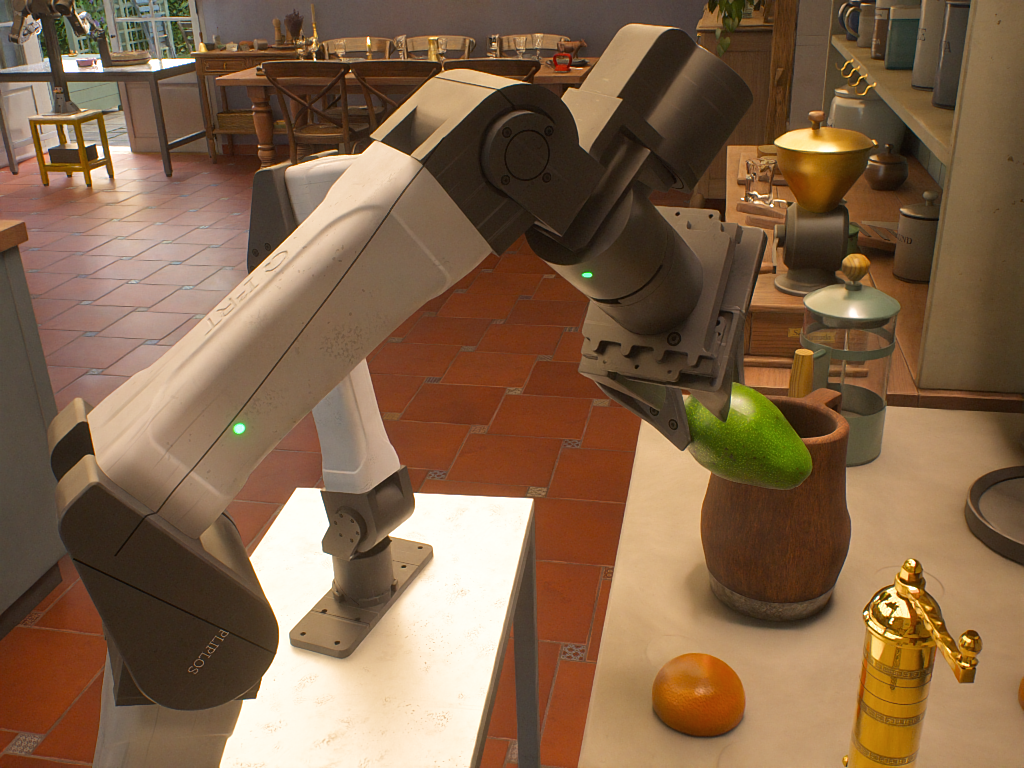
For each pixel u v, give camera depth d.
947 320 1.265
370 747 0.870
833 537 0.842
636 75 0.451
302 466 3.066
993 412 1.239
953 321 1.264
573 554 2.579
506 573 1.103
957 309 1.256
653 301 0.513
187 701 0.434
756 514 0.832
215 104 7.713
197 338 0.423
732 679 0.766
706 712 0.747
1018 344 1.259
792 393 1.068
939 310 1.261
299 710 0.915
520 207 0.432
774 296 1.385
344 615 1.027
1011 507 1.004
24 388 2.300
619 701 0.792
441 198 0.414
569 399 3.450
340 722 0.899
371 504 0.970
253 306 0.415
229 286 4.740
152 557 0.403
